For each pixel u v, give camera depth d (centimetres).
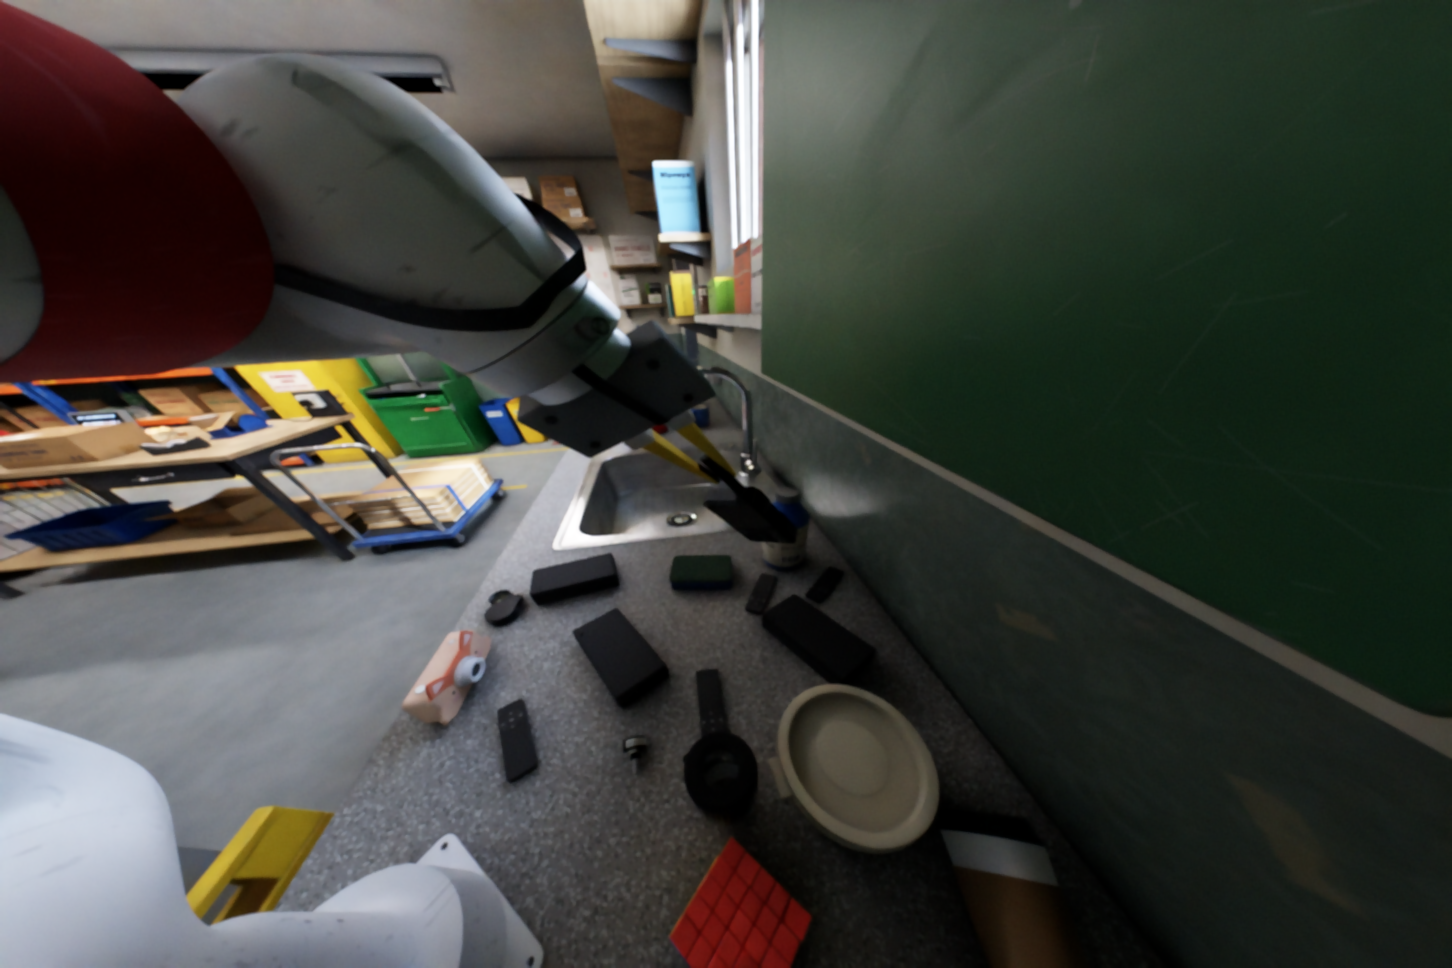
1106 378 7.8
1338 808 14.8
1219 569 6.6
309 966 15.2
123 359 9.1
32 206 5.7
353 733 106.7
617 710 37.9
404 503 181.8
